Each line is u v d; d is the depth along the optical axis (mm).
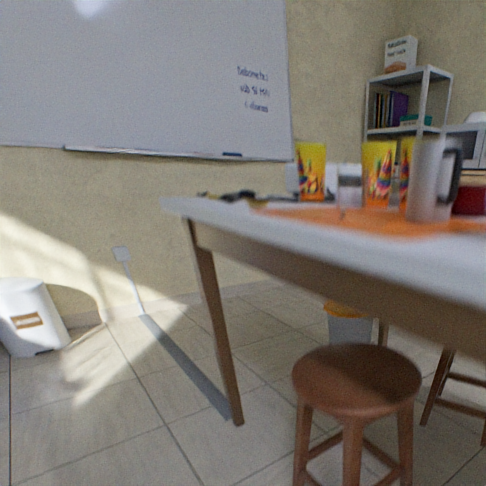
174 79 1774
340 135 2594
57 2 1412
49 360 1605
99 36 1532
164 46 1694
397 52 2353
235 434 1195
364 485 1017
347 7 2234
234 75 1949
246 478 1026
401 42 2309
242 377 1532
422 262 301
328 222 472
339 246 378
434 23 2307
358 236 378
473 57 2204
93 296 1939
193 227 829
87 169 1699
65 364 1578
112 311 2028
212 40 1815
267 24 1956
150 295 2145
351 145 2698
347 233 395
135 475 1019
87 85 1569
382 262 337
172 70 1754
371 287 422
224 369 1084
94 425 1211
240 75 1970
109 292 1985
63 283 1821
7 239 1608
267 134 2210
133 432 1186
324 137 2510
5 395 1349
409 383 676
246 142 2143
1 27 1343
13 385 1413
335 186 907
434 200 484
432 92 2478
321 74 2301
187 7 1693
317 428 1240
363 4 2297
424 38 2389
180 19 1693
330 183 892
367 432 1230
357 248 357
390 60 2409
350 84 2475
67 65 1502
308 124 2385
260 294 2601
